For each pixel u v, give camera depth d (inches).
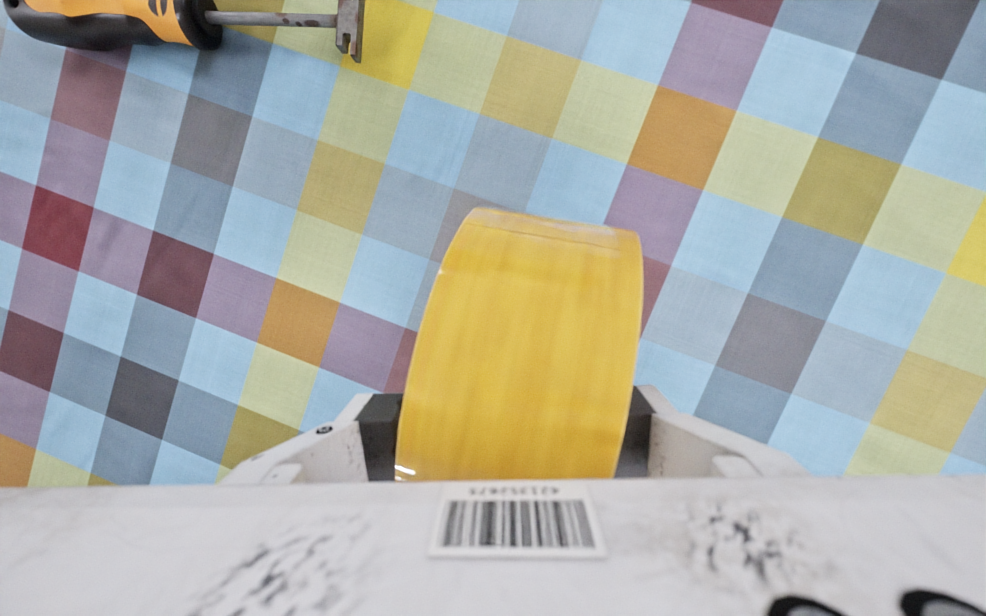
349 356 9.02
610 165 8.08
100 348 9.67
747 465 2.47
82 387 9.82
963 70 7.29
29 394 10.00
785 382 8.08
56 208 9.47
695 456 2.92
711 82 7.75
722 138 7.82
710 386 8.25
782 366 8.06
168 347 9.48
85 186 9.34
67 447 10.01
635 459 3.40
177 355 9.47
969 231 7.51
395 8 8.26
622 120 7.98
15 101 9.34
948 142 7.42
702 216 7.98
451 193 8.46
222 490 2.14
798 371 8.04
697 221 8.00
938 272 7.62
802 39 7.52
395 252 8.70
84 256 9.50
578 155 8.13
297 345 9.13
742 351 8.12
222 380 9.40
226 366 9.36
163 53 8.86
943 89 7.35
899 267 7.68
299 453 2.96
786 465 2.45
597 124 8.04
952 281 7.61
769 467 2.44
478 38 8.14
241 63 8.70
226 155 8.91
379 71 8.40
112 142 9.18
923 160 7.49
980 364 7.68
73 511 2.00
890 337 7.81
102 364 9.70
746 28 7.61
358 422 3.45
